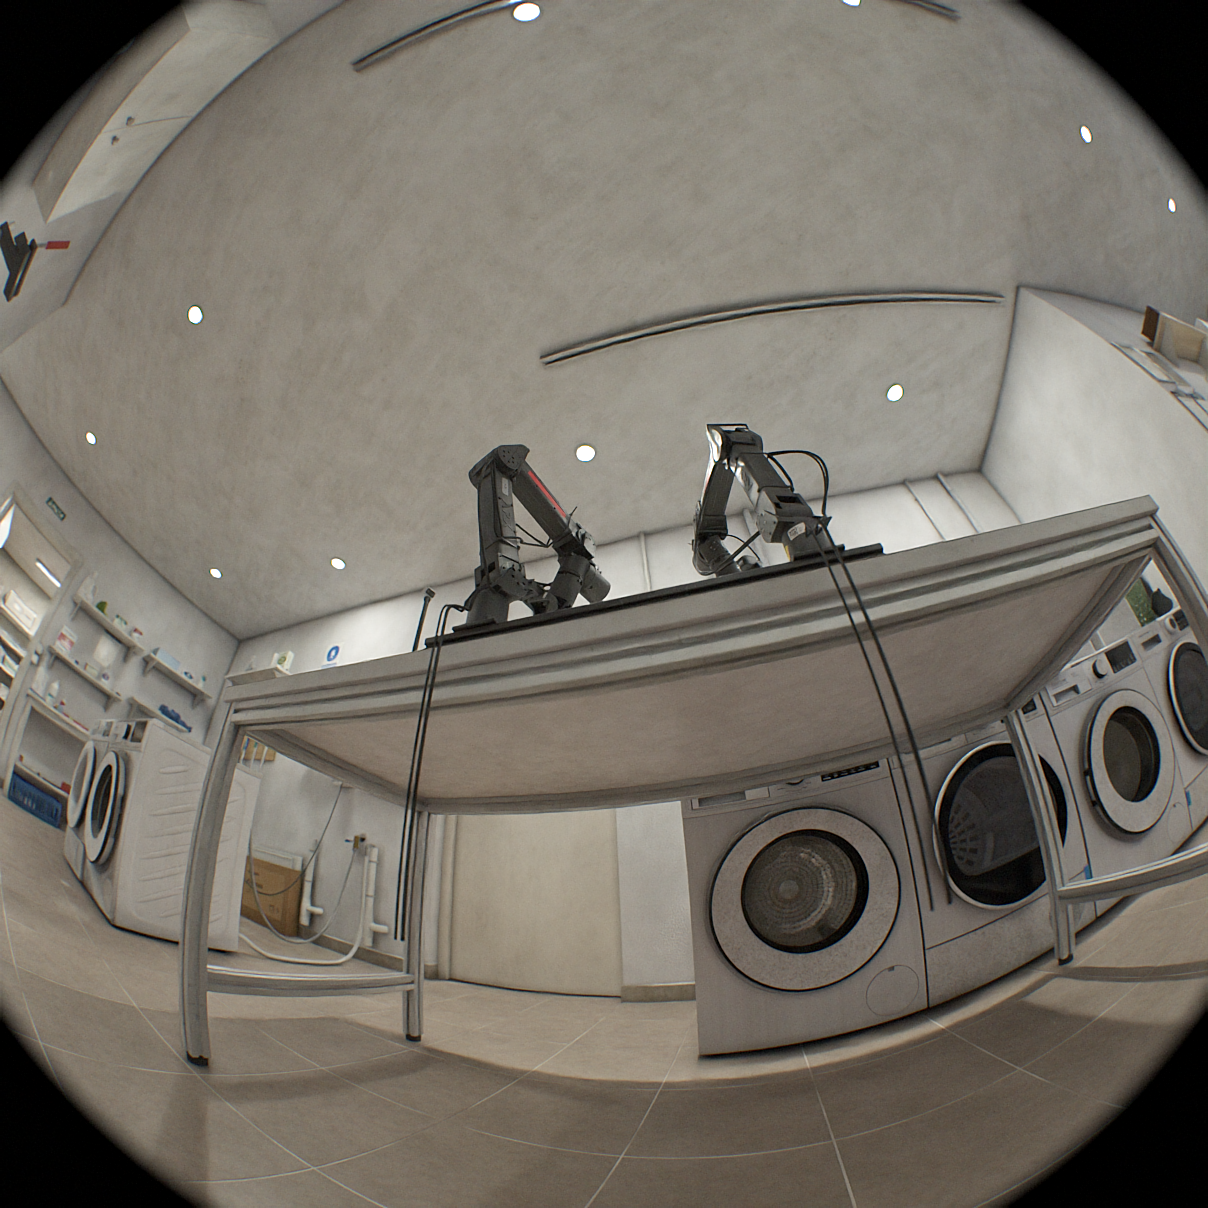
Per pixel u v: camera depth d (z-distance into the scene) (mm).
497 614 618
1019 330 1427
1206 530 527
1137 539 315
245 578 3011
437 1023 920
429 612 3039
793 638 445
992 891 655
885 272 1445
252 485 2302
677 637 490
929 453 2273
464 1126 354
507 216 1349
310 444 2142
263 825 2306
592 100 945
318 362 1762
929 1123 163
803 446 2308
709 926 913
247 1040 401
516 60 763
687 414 2170
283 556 2847
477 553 2946
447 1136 309
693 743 818
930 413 2044
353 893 1887
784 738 839
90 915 474
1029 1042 205
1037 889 589
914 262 1365
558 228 1410
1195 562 621
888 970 682
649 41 702
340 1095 346
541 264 1538
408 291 1565
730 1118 376
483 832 2070
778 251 1457
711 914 893
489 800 1148
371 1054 576
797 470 2447
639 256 1521
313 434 2093
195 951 378
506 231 1403
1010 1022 307
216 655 3428
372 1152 206
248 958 997
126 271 935
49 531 1612
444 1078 542
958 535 2116
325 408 1979
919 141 844
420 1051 670
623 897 1620
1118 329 863
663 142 1099
